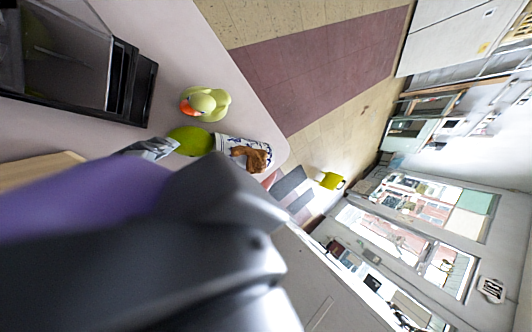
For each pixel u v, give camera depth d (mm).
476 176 3017
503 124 2180
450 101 2147
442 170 3411
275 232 775
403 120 2860
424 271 2318
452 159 3066
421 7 1488
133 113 151
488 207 2717
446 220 2776
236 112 248
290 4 776
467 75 2038
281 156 388
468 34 1432
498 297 1829
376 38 1399
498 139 2348
